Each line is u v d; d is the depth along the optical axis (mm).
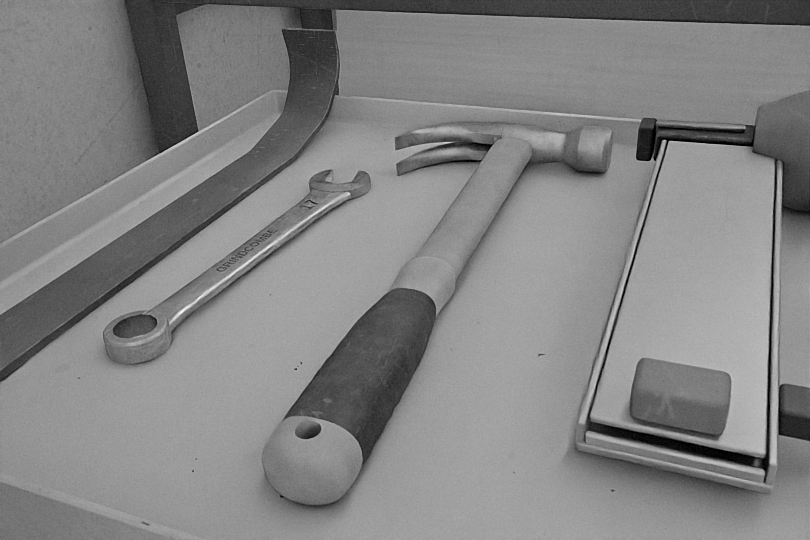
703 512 252
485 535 248
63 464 286
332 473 249
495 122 507
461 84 898
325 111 564
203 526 257
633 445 257
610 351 289
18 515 260
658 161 414
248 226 450
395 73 925
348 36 931
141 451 290
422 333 315
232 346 345
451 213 404
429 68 906
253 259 401
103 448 292
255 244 413
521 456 277
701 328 295
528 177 491
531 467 273
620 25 809
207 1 641
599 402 267
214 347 345
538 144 488
